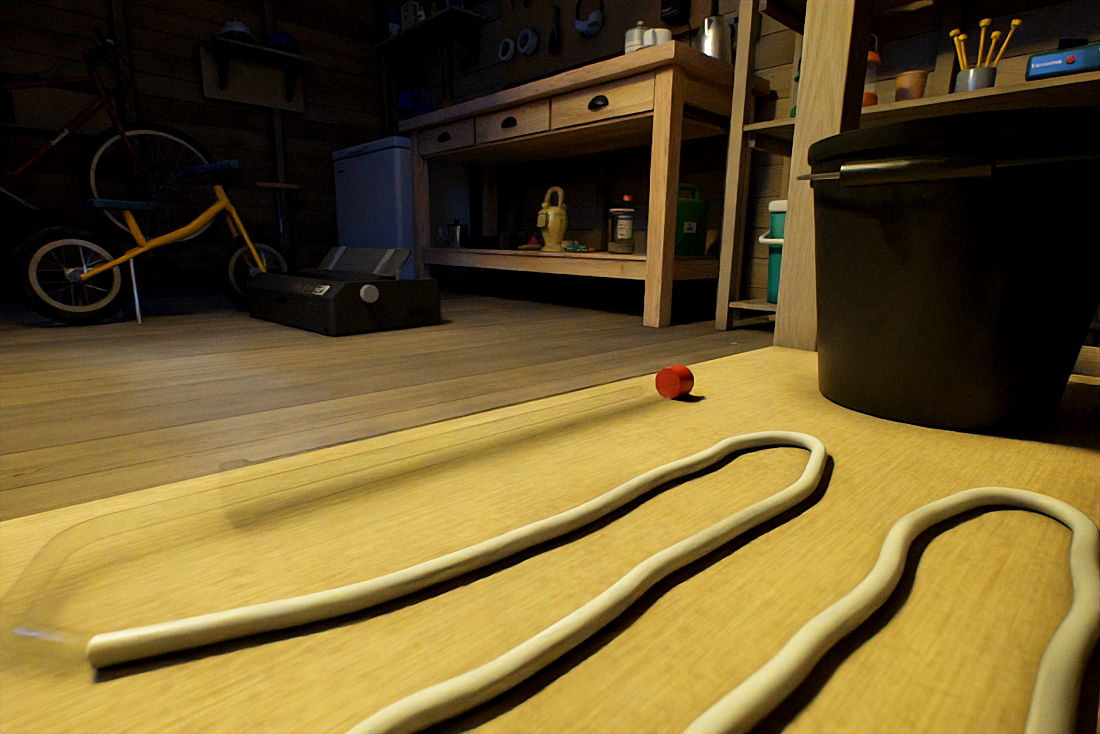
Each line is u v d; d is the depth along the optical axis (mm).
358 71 4140
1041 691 165
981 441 406
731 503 302
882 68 1932
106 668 177
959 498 291
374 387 1110
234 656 184
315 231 4108
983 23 1396
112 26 3182
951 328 409
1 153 2961
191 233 1963
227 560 238
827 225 475
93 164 2837
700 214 2176
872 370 453
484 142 2595
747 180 2227
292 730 156
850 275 455
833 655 190
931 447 392
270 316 1928
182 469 700
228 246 2062
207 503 289
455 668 181
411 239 3304
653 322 1994
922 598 222
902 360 434
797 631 202
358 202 3572
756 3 1754
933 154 376
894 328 432
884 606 217
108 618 200
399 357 1400
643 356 1472
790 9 1850
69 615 202
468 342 1628
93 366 1233
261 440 807
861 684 177
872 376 454
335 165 3757
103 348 1427
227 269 2068
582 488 317
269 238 2169
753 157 2302
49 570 228
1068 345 409
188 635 183
